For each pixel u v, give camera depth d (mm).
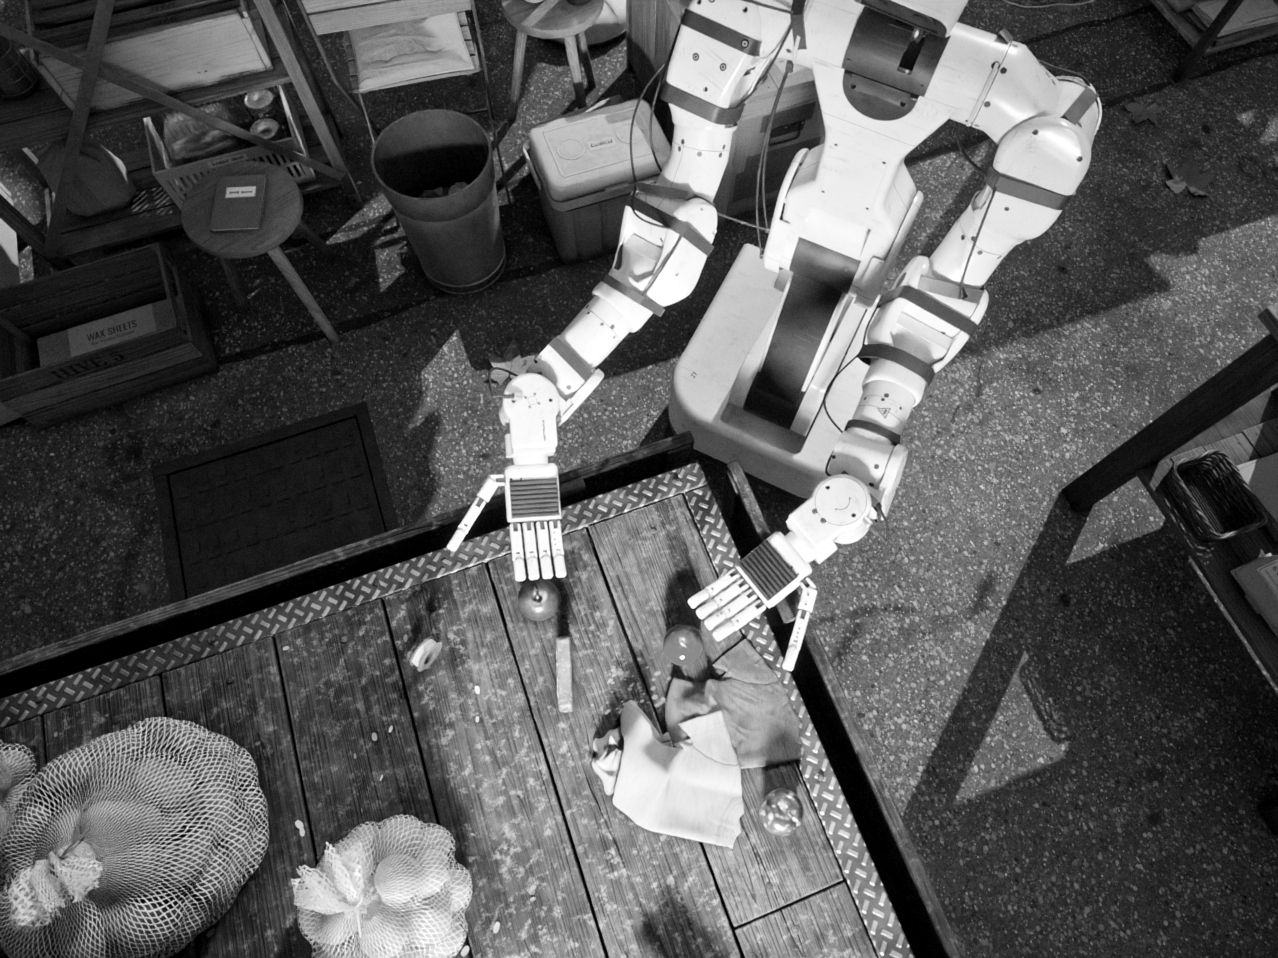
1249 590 1746
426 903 980
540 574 1243
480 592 1231
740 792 1116
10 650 1995
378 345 2353
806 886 1076
